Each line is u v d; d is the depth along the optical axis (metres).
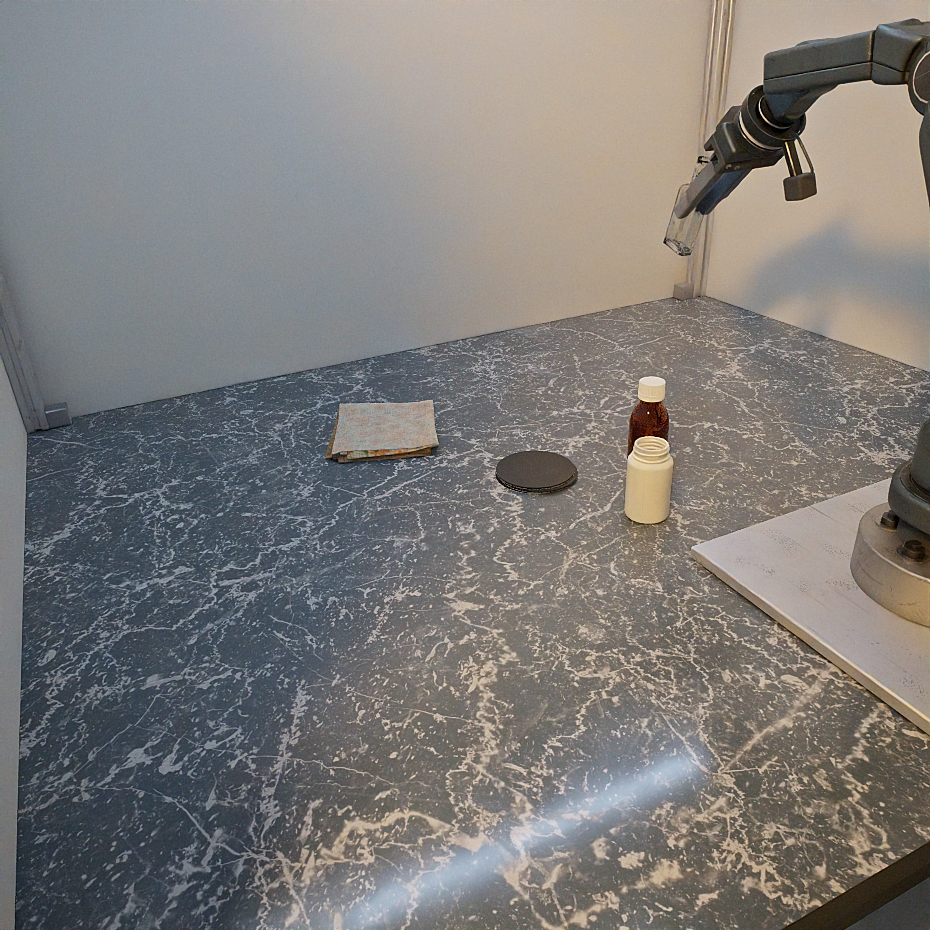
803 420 1.058
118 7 1.000
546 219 1.387
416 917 0.478
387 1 1.132
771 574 0.738
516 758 0.580
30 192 1.041
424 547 0.831
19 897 0.501
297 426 1.115
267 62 1.098
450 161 1.269
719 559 0.763
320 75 1.134
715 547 0.781
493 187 1.320
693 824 0.525
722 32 1.352
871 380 1.166
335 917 0.480
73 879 0.510
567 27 1.262
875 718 0.598
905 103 1.118
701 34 1.370
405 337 1.363
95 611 0.759
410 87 1.195
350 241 1.253
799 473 0.932
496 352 1.345
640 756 0.577
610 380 1.212
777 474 0.933
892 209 1.174
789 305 1.393
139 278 1.141
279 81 1.115
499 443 1.038
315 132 1.163
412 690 0.647
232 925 0.479
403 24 1.154
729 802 0.539
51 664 0.695
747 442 1.009
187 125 1.088
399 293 1.325
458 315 1.390
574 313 1.495
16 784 0.575
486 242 1.355
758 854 0.504
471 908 0.481
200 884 0.503
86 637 0.726
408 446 1.020
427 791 0.558
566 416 1.103
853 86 1.184
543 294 1.448
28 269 1.076
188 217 1.136
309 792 0.562
